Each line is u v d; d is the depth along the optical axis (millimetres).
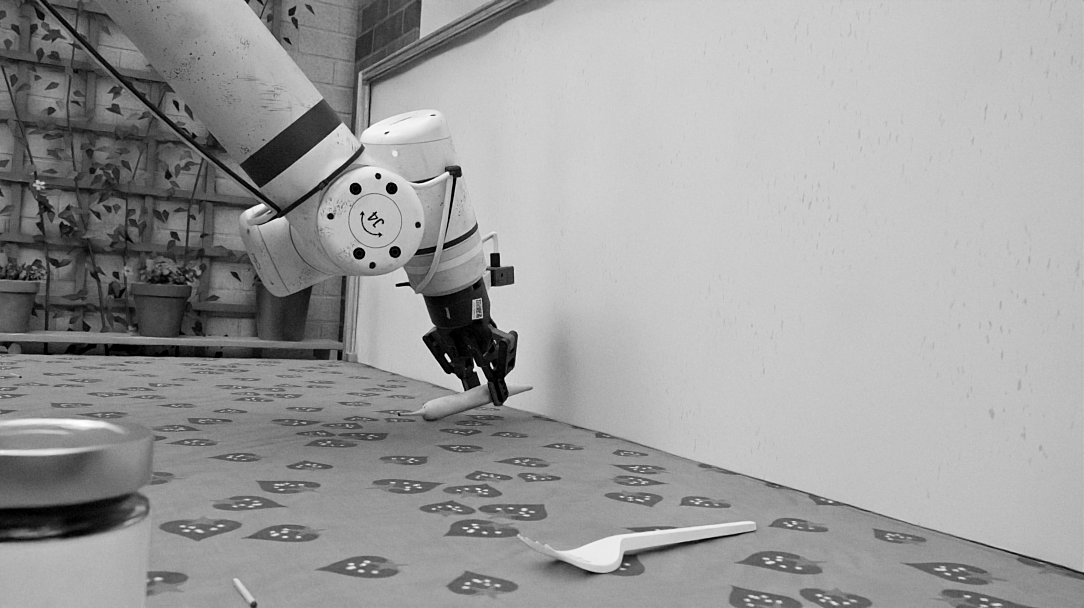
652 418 1026
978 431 683
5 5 2225
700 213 970
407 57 1678
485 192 1425
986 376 680
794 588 537
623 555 584
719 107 955
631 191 1083
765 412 875
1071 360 627
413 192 842
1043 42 655
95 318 2352
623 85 1109
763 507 751
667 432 999
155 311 2232
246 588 478
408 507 676
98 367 1491
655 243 1035
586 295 1157
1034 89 659
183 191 2417
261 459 820
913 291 733
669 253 1011
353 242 816
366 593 482
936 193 721
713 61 966
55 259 2234
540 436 1054
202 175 2464
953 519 696
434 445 949
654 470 885
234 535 574
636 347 1060
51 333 2169
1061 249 636
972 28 703
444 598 482
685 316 981
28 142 2261
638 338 1057
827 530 685
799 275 846
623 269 1093
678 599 504
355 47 2654
